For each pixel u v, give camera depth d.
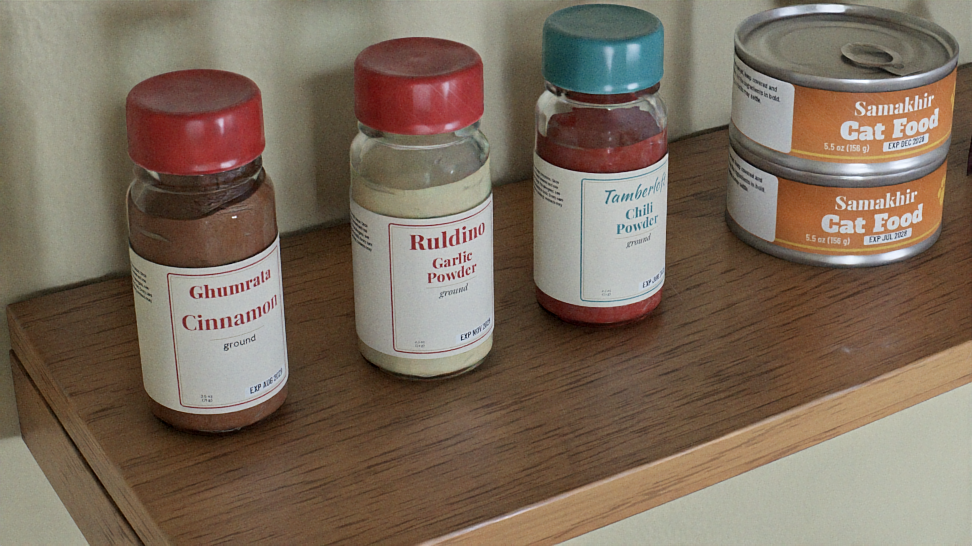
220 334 0.505
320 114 0.651
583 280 0.593
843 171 0.644
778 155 0.650
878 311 0.628
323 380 0.555
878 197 0.652
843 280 0.649
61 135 0.585
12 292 0.587
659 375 0.576
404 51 0.550
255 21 0.623
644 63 0.579
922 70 0.654
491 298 0.570
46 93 0.577
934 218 0.678
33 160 0.580
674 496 0.537
